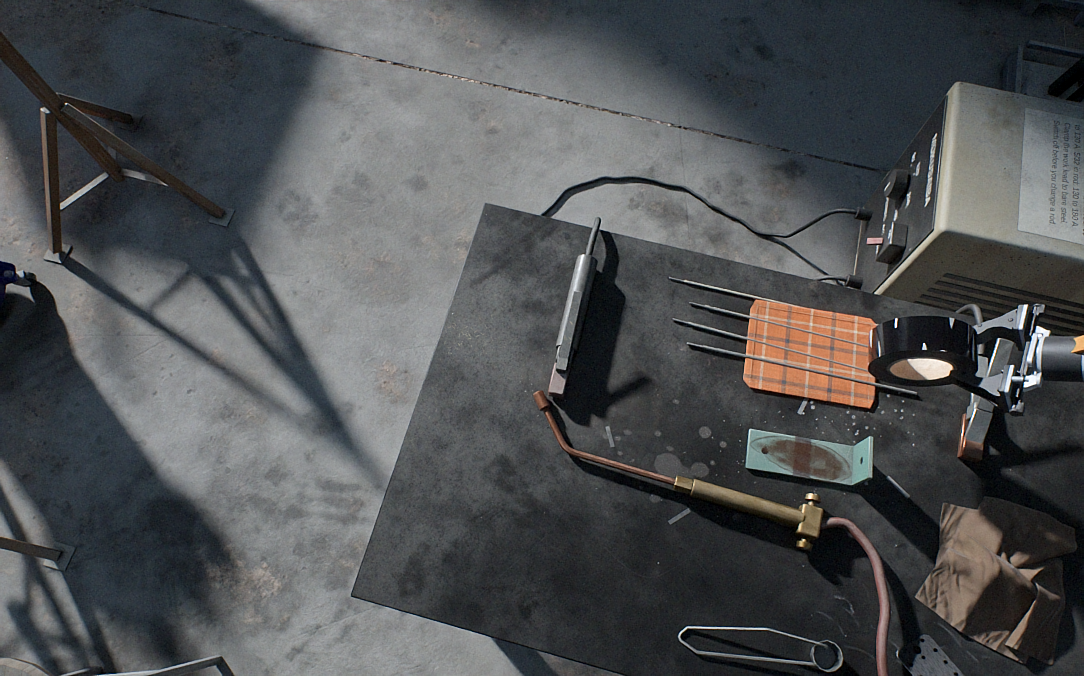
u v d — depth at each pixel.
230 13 2.462
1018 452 1.124
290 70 2.383
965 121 1.562
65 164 2.261
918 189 1.645
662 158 2.271
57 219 2.065
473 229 2.186
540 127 2.310
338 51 2.412
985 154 1.534
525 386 1.159
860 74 2.380
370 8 2.471
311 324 2.082
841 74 2.380
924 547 1.076
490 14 2.463
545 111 2.330
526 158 2.271
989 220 1.481
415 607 1.047
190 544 1.875
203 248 2.163
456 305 1.206
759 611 1.045
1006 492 1.103
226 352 2.053
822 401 1.151
